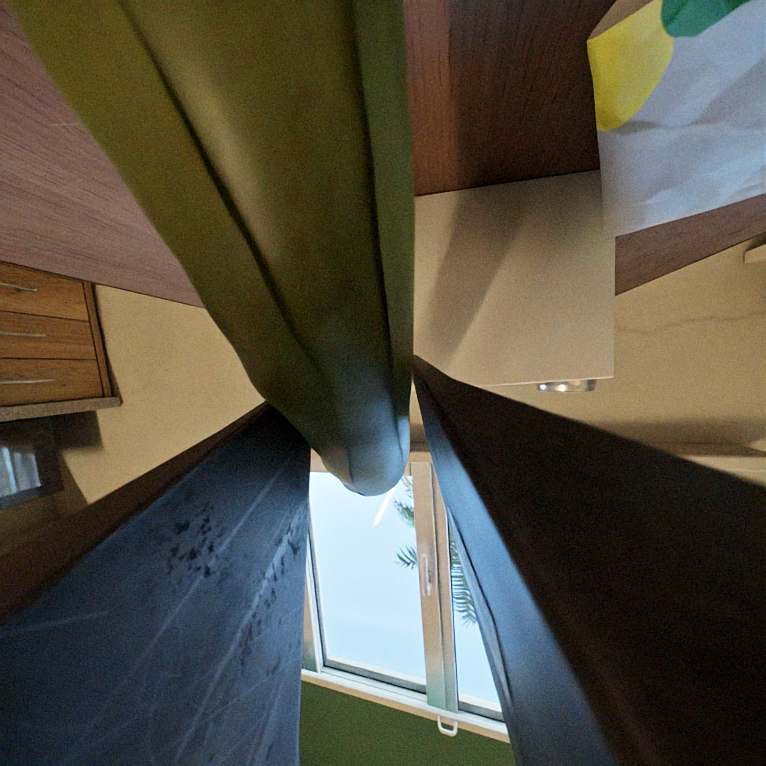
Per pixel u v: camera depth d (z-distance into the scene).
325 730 0.806
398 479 0.089
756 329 0.444
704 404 0.475
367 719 0.755
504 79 0.089
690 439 0.486
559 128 0.110
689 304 0.464
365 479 0.073
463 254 0.145
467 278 0.147
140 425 0.901
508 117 0.103
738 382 0.458
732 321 0.451
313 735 0.825
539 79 0.090
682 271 0.461
